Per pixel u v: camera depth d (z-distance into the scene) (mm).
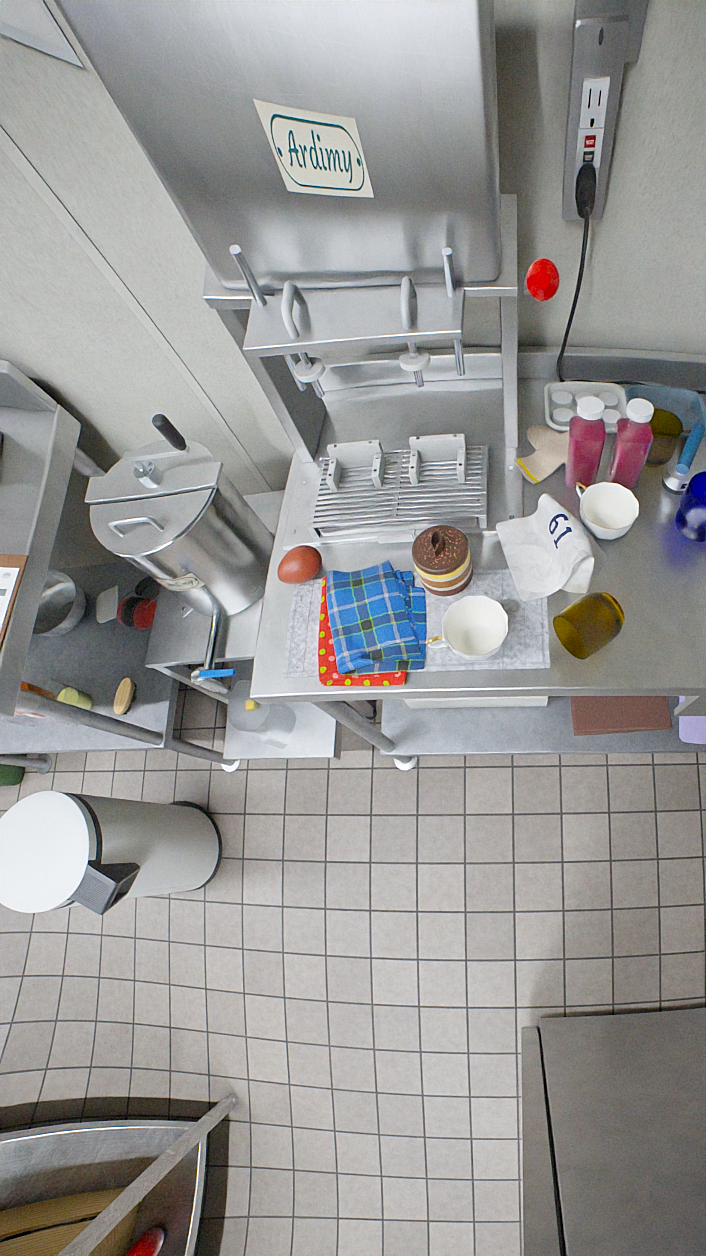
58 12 519
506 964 1494
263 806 1574
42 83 551
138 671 1241
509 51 496
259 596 1030
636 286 682
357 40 354
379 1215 1333
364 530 738
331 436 788
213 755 1463
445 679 716
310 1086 1409
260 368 572
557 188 570
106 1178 1175
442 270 467
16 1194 1173
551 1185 640
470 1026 1457
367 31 351
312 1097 1402
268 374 585
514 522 746
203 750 1406
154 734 1170
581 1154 715
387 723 1401
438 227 430
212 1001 1452
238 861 1540
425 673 717
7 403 811
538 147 542
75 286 684
